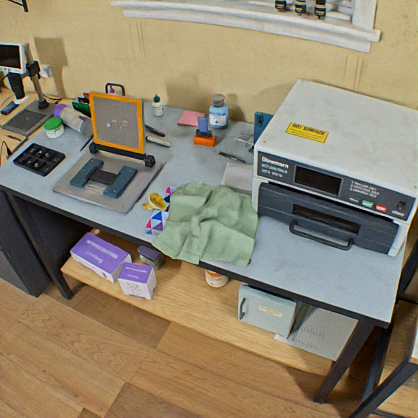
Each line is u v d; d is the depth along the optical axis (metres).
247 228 1.075
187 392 1.547
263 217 1.102
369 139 0.942
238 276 0.990
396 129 0.970
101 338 1.727
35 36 1.564
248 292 1.346
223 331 1.499
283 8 1.049
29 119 1.599
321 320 1.502
